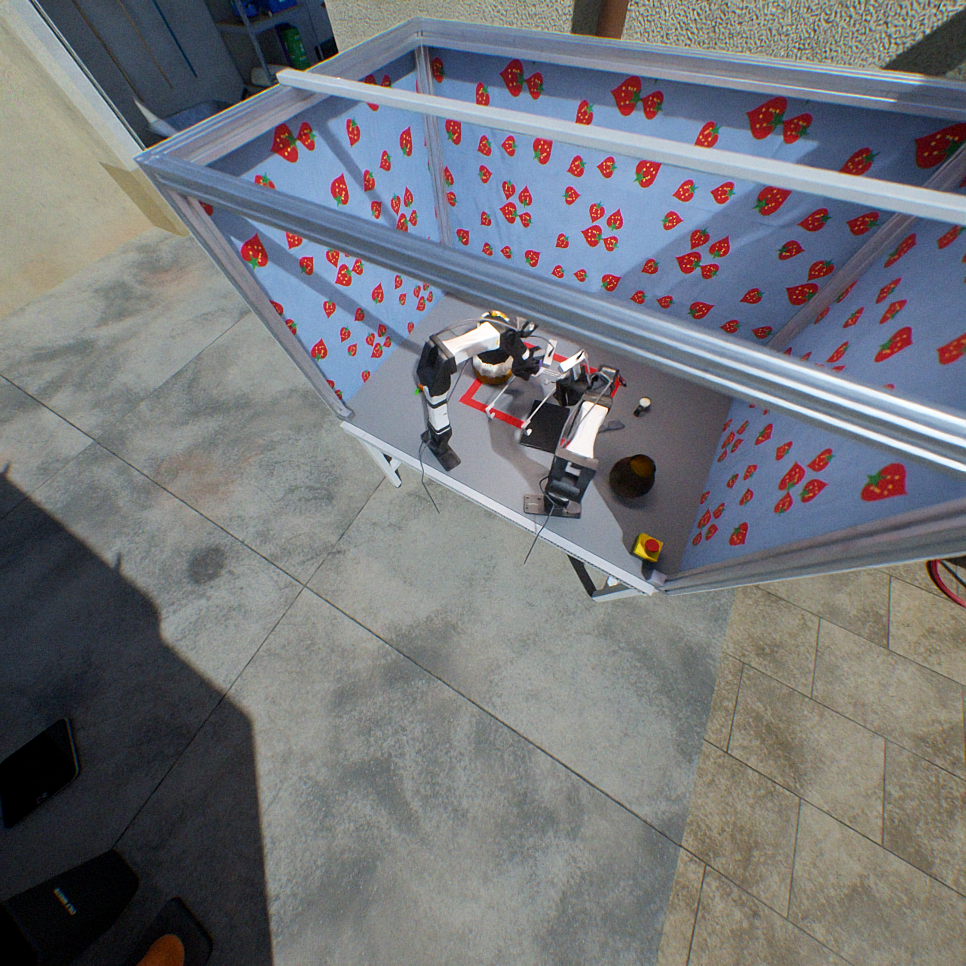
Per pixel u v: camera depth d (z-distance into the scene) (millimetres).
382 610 1750
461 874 1309
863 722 1469
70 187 2952
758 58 692
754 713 1498
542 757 1458
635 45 758
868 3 774
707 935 1216
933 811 1336
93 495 2119
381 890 1298
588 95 873
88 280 3133
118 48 2865
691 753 1445
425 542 1901
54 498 2120
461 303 1617
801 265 926
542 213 1168
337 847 1357
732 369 341
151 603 1811
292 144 804
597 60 791
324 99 820
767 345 1123
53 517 2061
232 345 2672
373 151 991
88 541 1983
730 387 358
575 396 970
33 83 2564
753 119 766
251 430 2295
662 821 1354
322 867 1333
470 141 1103
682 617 1680
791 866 1284
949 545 376
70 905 1155
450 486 1200
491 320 894
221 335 2734
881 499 498
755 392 350
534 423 1274
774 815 1349
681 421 1271
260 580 1843
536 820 1370
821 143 744
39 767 1491
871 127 695
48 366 2648
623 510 1125
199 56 3292
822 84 667
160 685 1637
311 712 1564
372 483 2080
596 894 1272
